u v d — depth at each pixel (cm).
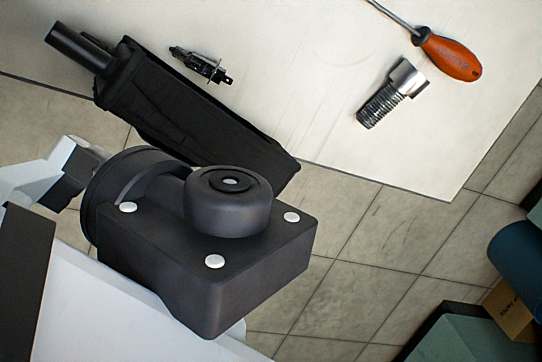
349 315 181.9
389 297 182.1
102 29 32.7
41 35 31.9
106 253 14.4
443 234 169.6
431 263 177.1
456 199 161.2
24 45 32.0
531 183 166.5
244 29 35.2
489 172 158.0
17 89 104.9
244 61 36.6
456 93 43.5
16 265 10.1
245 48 36.0
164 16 33.3
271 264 13.6
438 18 38.8
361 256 164.9
